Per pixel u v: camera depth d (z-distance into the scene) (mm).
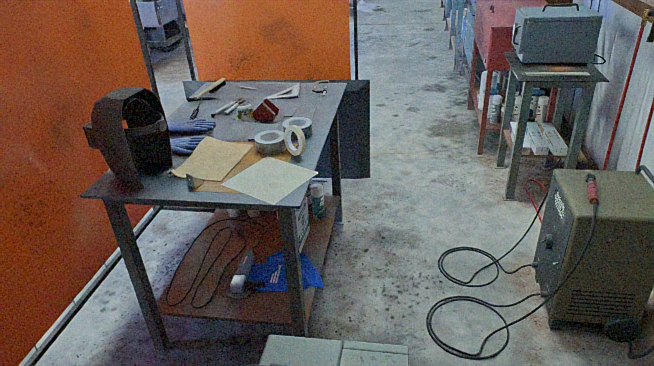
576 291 1998
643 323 2153
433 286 2426
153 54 6573
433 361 2039
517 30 2850
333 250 2716
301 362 1226
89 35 2159
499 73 4010
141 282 1944
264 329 2243
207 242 2513
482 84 3687
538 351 2054
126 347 2195
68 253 2080
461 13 4912
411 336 2161
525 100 2715
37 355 1912
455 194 3147
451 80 5031
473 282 2435
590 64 2790
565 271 1957
